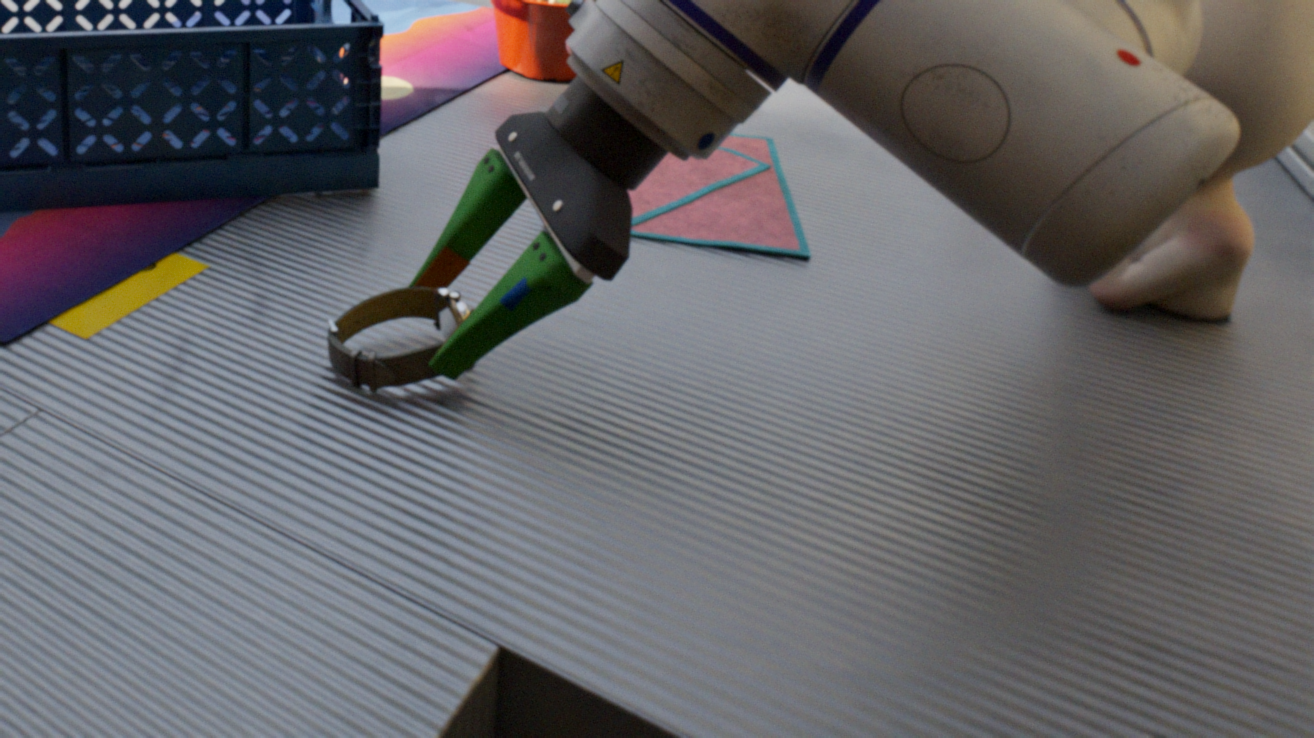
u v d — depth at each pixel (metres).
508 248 0.769
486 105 1.051
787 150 0.958
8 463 0.539
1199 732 0.409
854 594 0.470
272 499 0.518
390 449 0.556
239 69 0.808
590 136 0.577
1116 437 0.579
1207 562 0.493
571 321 0.678
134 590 0.463
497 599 0.463
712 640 0.445
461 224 0.648
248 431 0.567
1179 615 0.463
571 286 0.555
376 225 0.799
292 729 0.401
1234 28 0.639
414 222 0.805
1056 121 0.462
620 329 0.670
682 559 0.487
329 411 0.585
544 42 1.100
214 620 0.449
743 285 0.726
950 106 0.486
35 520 0.501
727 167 0.901
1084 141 0.456
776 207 0.834
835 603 0.465
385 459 0.548
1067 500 0.530
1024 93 0.470
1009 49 0.477
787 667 0.433
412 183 0.872
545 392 0.606
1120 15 0.519
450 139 0.964
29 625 0.444
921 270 0.752
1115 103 0.457
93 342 0.643
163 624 0.446
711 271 0.743
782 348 0.654
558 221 0.562
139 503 0.514
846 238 0.796
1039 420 0.591
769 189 0.866
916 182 0.897
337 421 0.577
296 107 0.824
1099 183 0.452
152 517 0.505
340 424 0.574
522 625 0.450
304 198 0.840
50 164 0.798
